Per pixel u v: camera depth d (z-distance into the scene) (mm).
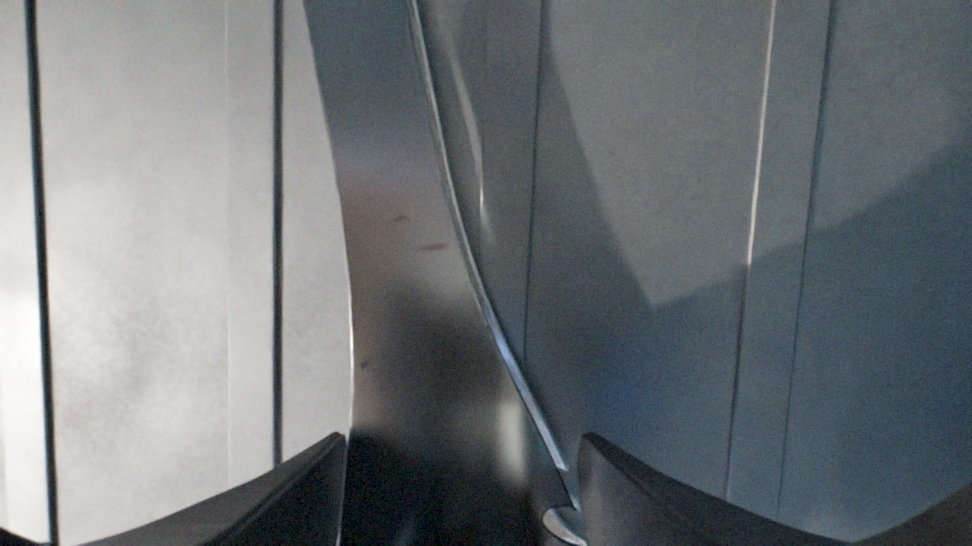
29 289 167
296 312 162
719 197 149
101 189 163
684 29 145
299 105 156
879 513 154
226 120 157
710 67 146
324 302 161
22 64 160
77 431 172
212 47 156
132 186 162
